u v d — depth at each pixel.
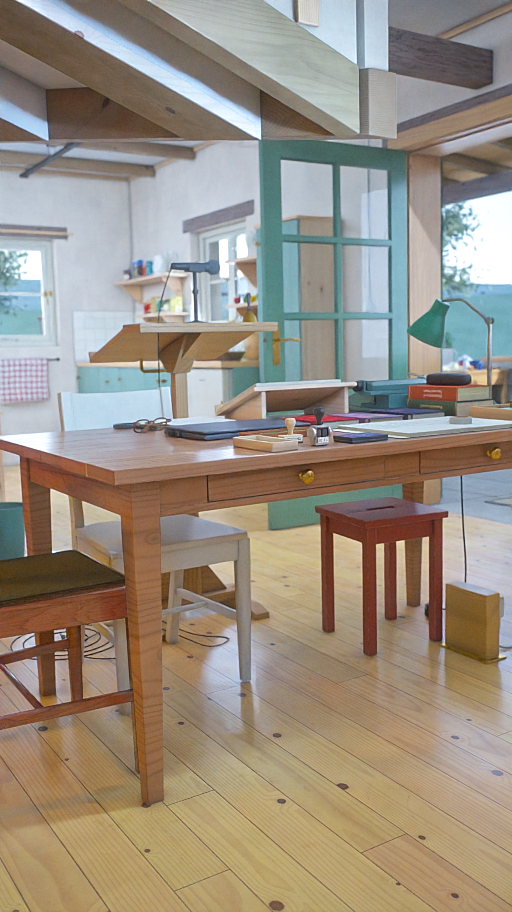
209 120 2.250
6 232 7.402
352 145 4.614
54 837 1.735
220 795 1.882
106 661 2.717
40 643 2.425
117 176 7.878
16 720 1.846
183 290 7.239
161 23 1.844
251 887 1.557
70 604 1.873
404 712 2.283
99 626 2.447
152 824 1.773
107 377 7.258
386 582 3.045
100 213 7.842
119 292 8.012
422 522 2.759
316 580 3.598
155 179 7.502
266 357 4.479
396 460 2.131
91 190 7.777
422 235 4.980
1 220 7.375
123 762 2.045
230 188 6.448
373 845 1.679
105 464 1.747
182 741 2.147
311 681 2.511
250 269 6.180
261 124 2.277
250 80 1.981
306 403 2.846
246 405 2.642
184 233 7.126
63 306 7.737
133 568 1.771
